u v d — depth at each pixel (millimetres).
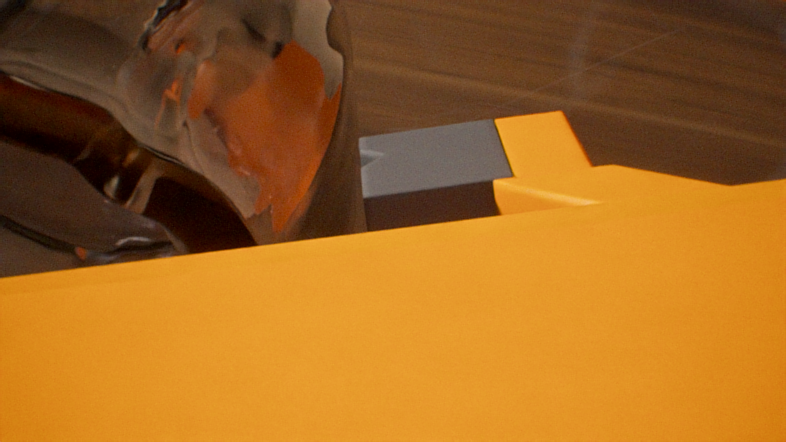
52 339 60
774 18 489
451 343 55
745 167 472
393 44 465
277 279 63
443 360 54
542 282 59
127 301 63
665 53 479
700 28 484
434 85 463
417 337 56
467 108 463
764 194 66
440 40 468
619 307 56
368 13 466
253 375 55
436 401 51
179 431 51
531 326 56
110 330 60
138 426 52
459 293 59
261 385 54
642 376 51
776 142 477
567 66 472
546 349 54
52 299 64
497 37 471
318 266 64
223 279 64
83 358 58
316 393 53
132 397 54
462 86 464
